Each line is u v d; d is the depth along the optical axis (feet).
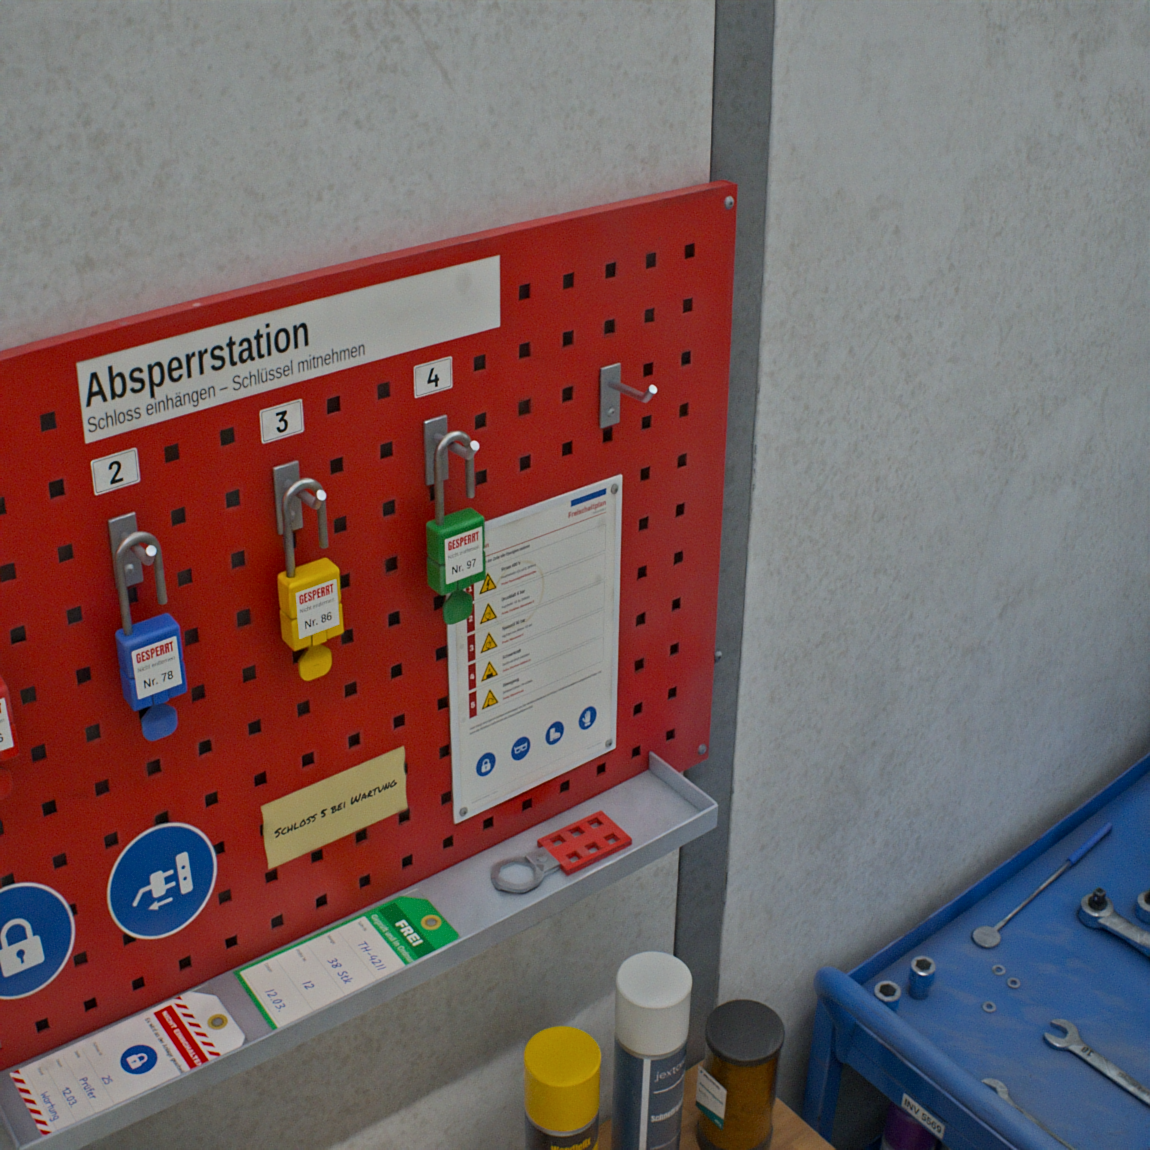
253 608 3.105
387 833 3.559
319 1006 3.288
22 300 2.613
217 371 2.867
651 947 4.478
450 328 3.188
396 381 3.147
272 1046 3.152
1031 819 5.861
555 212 3.328
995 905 5.595
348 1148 3.929
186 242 2.789
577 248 3.335
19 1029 3.053
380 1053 3.880
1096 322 4.941
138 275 2.748
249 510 3.021
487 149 3.156
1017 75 4.226
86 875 3.046
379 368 3.109
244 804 3.257
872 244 4.049
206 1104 3.545
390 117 2.980
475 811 3.712
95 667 2.905
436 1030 3.989
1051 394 4.893
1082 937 5.414
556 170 3.290
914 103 3.972
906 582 4.689
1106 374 5.094
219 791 3.202
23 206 2.554
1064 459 5.086
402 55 2.948
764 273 3.821
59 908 3.025
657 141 3.445
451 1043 4.047
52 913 3.017
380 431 3.164
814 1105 5.244
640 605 3.855
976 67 4.093
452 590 3.290
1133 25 4.544
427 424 3.224
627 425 3.614
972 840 5.581
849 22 3.712
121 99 2.605
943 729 5.147
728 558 4.091
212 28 2.670
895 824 5.155
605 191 3.398
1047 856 5.841
